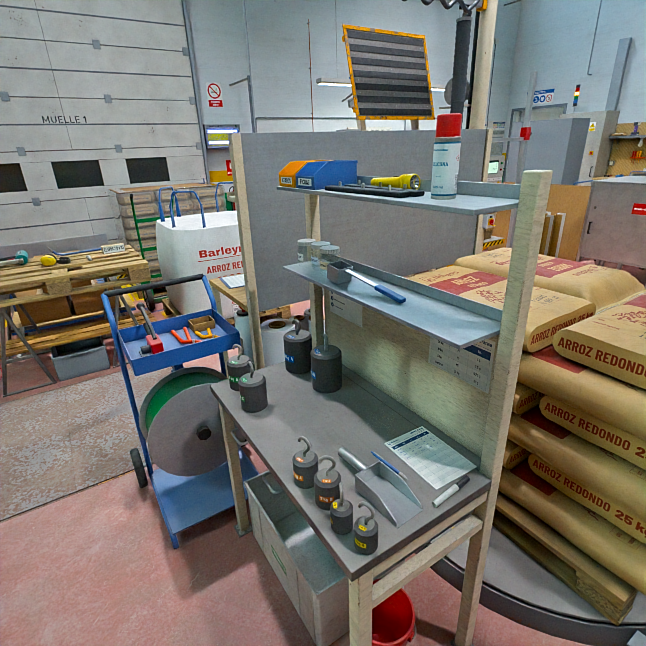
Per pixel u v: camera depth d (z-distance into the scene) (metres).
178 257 3.437
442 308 1.071
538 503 1.529
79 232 5.132
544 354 1.439
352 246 2.126
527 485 1.578
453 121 0.847
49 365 3.360
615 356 1.248
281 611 1.509
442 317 1.016
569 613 1.397
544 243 3.196
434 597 1.536
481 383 1.074
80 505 2.001
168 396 1.738
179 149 5.448
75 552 1.764
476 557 1.190
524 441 1.506
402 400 1.381
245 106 5.789
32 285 3.084
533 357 1.430
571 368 1.346
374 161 2.035
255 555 1.721
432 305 1.093
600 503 1.401
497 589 1.489
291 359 1.578
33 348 2.991
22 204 4.743
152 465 2.240
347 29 4.390
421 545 1.056
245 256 1.808
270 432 1.277
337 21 6.116
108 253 3.427
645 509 1.203
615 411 1.209
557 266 1.969
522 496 1.578
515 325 0.899
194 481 2.000
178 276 3.509
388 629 1.406
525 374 1.435
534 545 1.611
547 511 1.501
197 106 5.381
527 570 1.542
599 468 1.309
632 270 5.169
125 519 1.915
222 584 1.611
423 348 1.231
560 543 1.480
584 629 1.378
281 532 1.815
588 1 7.019
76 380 3.120
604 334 1.284
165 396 1.749
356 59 4.467
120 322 3.386
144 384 3.023
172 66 5.113
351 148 1.942
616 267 5.311
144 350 1.607
